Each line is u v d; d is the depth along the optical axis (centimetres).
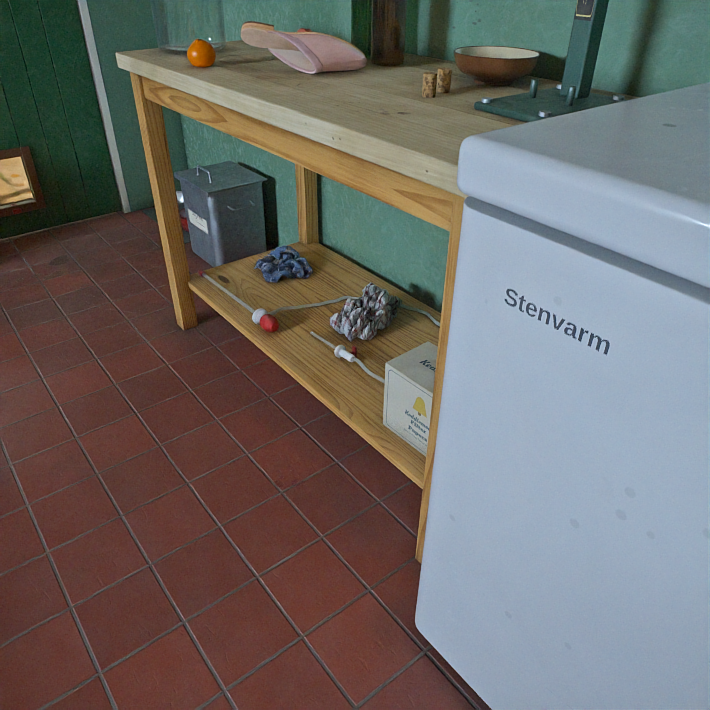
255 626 104.5
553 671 73.0
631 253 45.3
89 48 224.8
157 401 155.6
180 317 181.7
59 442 142.6
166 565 114.6
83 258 225.5
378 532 121.6
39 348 175.5
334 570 114.1
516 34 118.0
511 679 81.5
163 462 137.4
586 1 87.9
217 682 96.4
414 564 115.3
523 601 72.8
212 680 96.7
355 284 175.8
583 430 55.6
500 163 51.9
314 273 181.4
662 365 46.8
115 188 256.6
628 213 44.2
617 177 45.1
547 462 61.0
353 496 129.4
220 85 108.2
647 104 66.3
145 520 123.6
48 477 133.2
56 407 153.3
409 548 118.4
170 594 109.5
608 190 45.0
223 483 132.3
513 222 54.2
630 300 47.0
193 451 140.5
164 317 190.3
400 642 102.3
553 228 53.1
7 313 191.9
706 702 55.2
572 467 58.4
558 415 57.5
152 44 237.9
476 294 60.5
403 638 102.9
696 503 48.7
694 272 41.9
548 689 75.2
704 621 52.2
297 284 175.6
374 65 126.9
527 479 64.3
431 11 132.4
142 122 149.6
